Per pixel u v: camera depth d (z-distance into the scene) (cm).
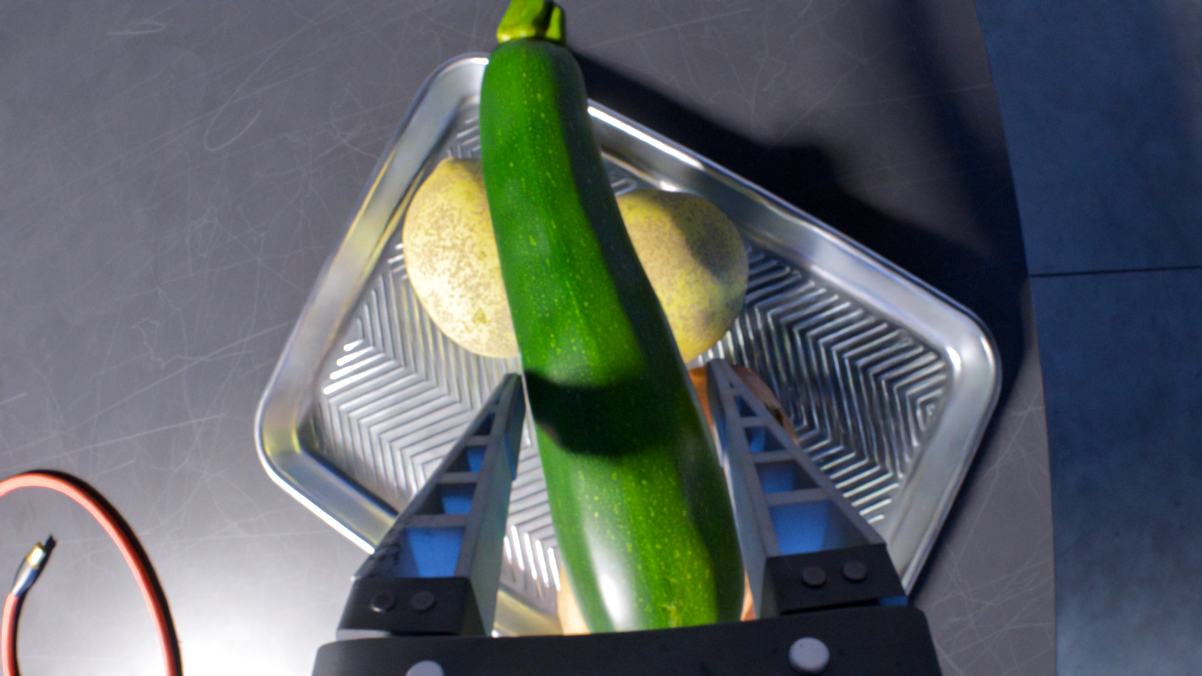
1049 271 117.0
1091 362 114.6
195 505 35.0
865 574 10.9
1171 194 116.5
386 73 36.8
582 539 16.9
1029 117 120.3
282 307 35.8
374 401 34.7
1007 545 31.7
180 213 37.0
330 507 31.9
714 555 16.6
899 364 33.0
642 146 33.1
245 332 35.8
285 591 34.1
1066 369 114.9
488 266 27.8
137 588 34.7
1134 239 116.2
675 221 26.5
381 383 34.8
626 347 17.5
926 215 33.8
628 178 35.0
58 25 39.9
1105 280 115.9
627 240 19.0
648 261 25.8
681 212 27.0
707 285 26.8
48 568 35.3
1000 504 32.0
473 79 34.8
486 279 27.9
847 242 31.2
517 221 18.4
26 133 39.0
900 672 8.4
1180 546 109.3
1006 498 32.0
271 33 37.8
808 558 11.4
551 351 17.7
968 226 33.6
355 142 36.5
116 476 35.5
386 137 36.3
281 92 37.3
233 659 33.9
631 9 36.1
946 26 34.8
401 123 33.4
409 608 10.9
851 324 33.4
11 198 38.5
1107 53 120.5
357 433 34.6
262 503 34.7
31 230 38.0
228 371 35.6
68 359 36.7
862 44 35.0
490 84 19.2
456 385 34.4
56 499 35.7
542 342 17.9
